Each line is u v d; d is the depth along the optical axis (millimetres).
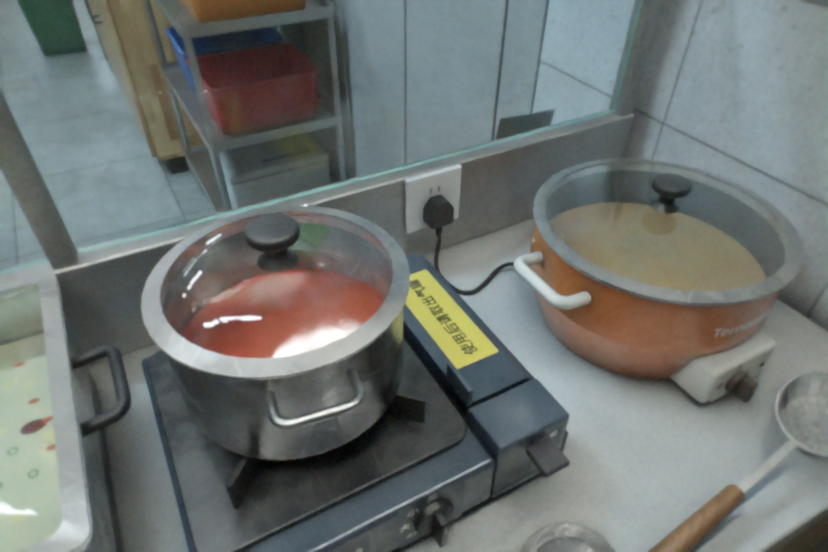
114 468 605
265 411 435
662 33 855
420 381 586
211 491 496
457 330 624
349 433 483
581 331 670
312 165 2106
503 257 874
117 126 3091
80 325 671
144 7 2296
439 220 803
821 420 631
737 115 793
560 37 1035
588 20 968
